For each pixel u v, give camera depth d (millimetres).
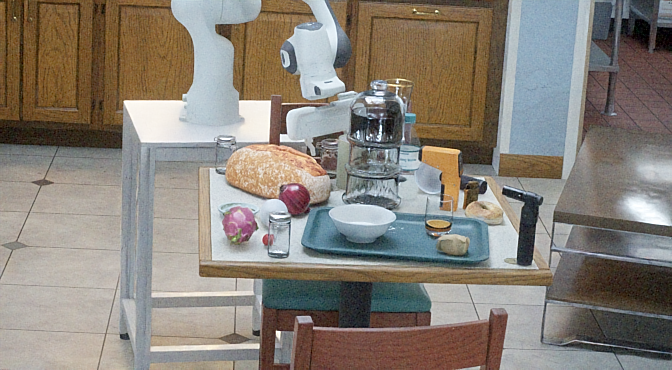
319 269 3382
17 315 5034
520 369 4860
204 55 4452
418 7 6794
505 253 3542
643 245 5582
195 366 4737
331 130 4004
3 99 6825
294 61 4001
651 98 8629
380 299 4018
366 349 2769
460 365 2833
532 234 3446
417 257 3424
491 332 2835
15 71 6785
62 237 5800
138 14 6745
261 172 3820
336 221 3513
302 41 3949
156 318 5089
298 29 3958
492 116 6966
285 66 4045
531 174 6939
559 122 6893
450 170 3788
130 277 4842
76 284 5340
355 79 6870
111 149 6986
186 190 6459
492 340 2840
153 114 4580
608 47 9965
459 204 3883
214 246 3471
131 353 4800
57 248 5679
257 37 6798
